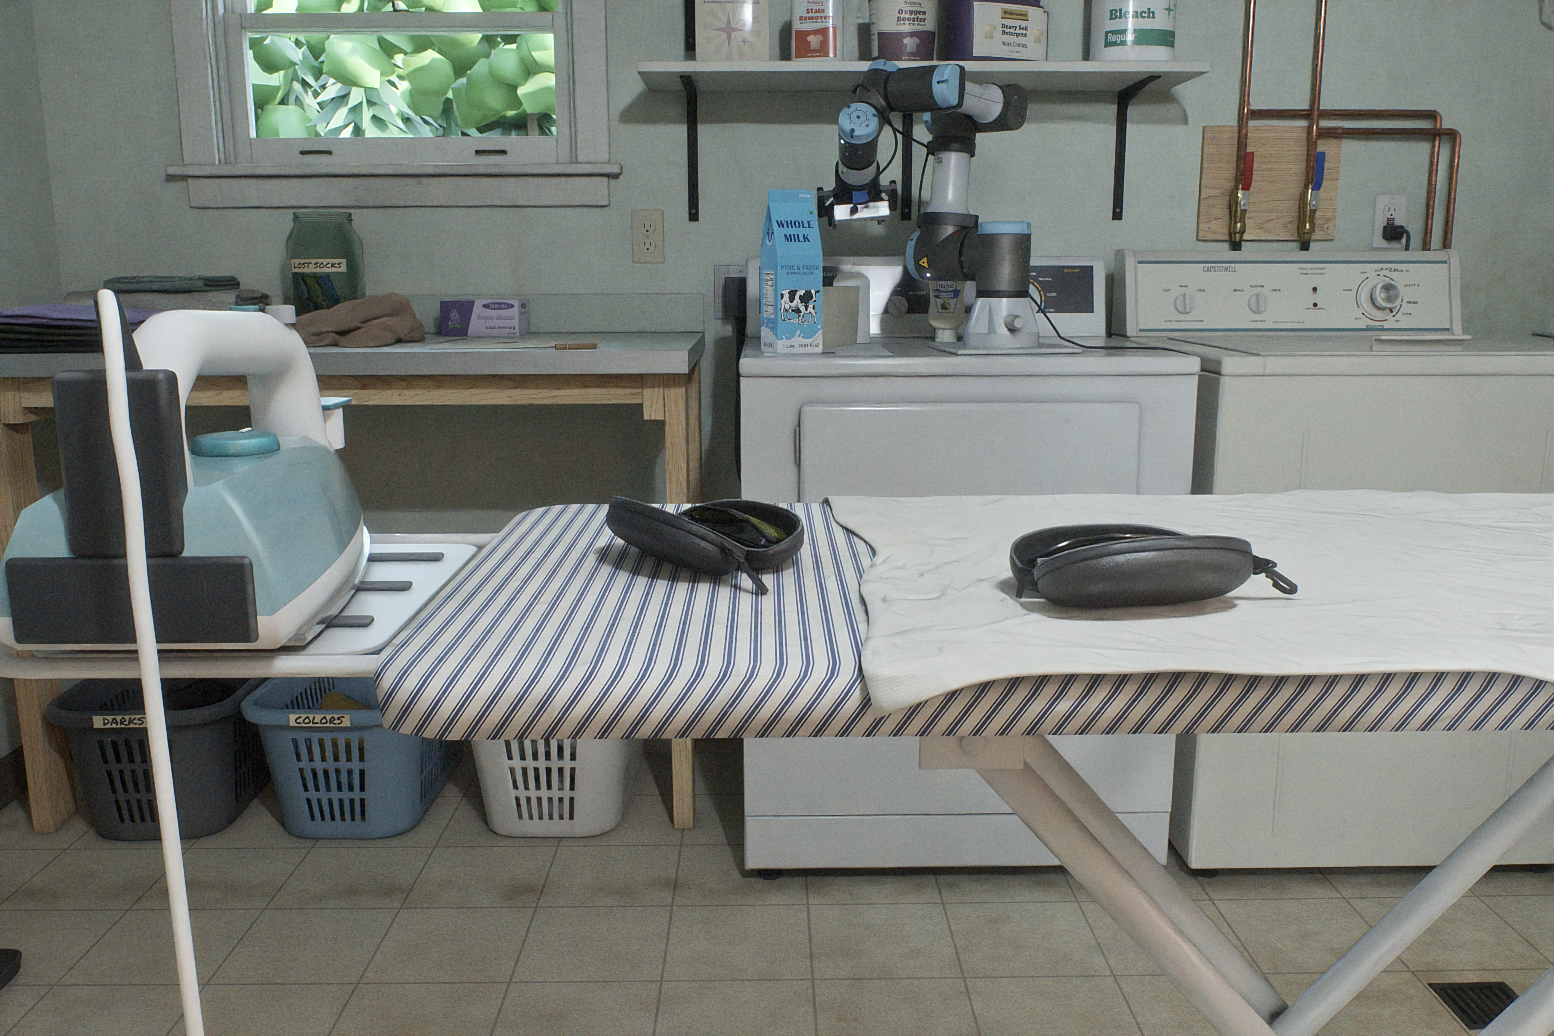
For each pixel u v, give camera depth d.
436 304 2.743
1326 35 2.677
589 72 2.653
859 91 2.008
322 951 1.987
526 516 0.819
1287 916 2.084
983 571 0.664
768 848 2.175
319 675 0.558
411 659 0.521
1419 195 2.745
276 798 2.561
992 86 2.069
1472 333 2.806
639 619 0.579
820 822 2.167
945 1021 1.799
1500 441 2.042
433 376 2.240
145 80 2.660
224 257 2.734
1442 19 2.673
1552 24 2.678
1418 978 1.900
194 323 0.567
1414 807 2.166
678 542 0.634
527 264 2.747
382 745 2.317
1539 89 2.704
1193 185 2.734
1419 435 2.038
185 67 2.639
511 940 2.019
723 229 2.738
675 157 2.707
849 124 1.959
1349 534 0.752
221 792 2.384
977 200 2.734
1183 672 0.509
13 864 2.276
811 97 2.687
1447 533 0.751
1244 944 1.999
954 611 0.585
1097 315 2.556
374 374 2.177
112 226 2.718
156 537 0.525
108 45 2.645
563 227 2.732
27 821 2.453
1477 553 0.701
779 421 2.029
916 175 2.722
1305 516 0.806
